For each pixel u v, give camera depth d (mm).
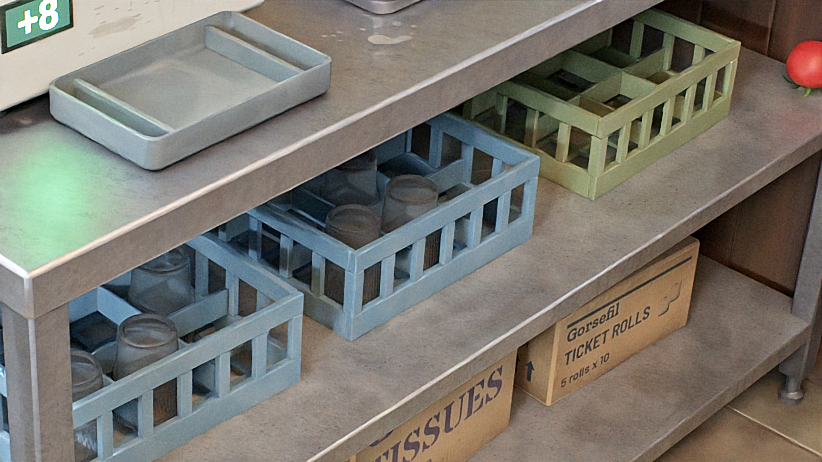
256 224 1881
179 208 1404
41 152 1449
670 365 2393
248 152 1468
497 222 1968
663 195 2116
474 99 2160
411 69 1599
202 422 1707
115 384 1605
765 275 2616
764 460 2469
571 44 1734
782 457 2476
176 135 1429
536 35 1683
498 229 1971
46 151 1451
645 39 2439
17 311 1336
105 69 1520
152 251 1400
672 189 2128
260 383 1745
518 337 1894
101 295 1798
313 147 1499
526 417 2286
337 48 1623
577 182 2100
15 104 1475
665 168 2166
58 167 1432
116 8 1514
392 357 1830
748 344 2442
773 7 2447
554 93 2200
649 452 2254
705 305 2511
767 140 2236
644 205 2095
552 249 2009
